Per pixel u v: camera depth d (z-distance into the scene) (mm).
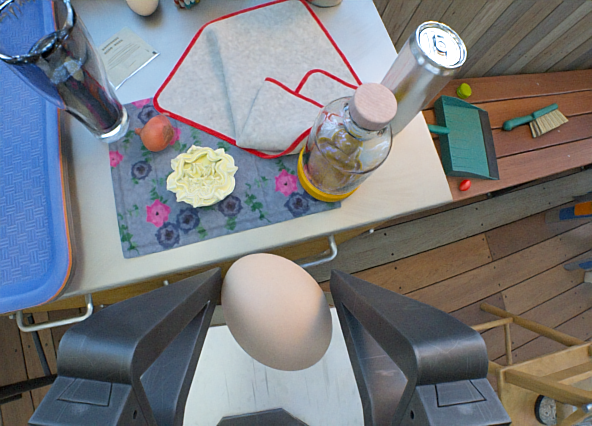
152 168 357
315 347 123
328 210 373
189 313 103
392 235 1328
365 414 98
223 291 135
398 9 664
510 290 1346
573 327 1351
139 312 84
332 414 435
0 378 1026
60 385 62
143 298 95
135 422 65
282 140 356
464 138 941
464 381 68
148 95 376
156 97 372
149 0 371
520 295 1348
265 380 435
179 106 373
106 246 336
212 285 129
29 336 1074
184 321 98
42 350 862
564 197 1494
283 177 372
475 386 66
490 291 1332
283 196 368
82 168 349
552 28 835
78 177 346
